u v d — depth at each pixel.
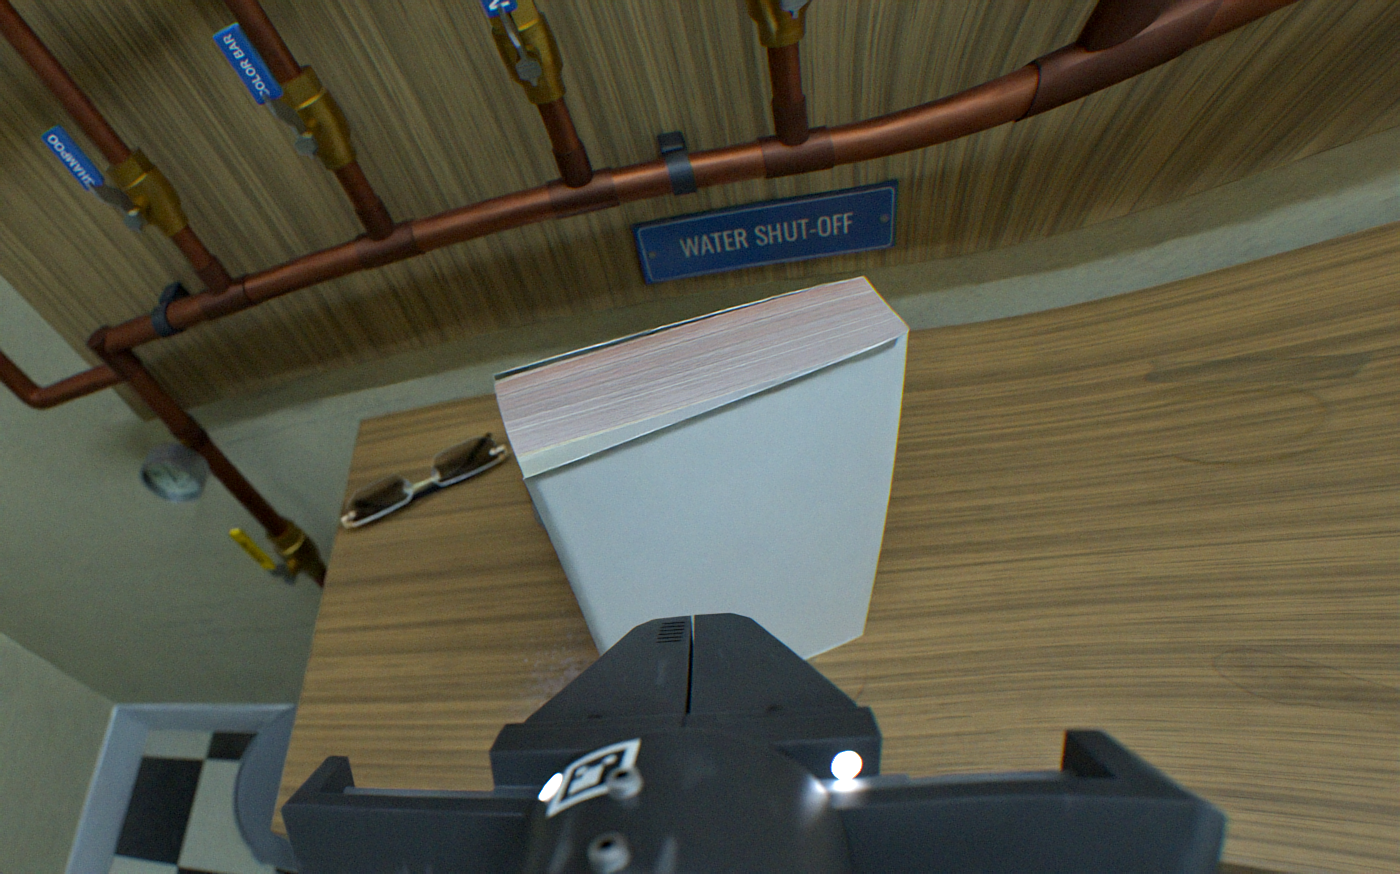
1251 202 0.341
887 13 0.287
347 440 0.736
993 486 0.361
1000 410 0.377
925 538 0.374
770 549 0.299
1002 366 0.388
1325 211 0.343
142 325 0.569
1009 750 0.299
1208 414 0.320
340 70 0.395
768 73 0.327
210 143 0.456
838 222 0.387
